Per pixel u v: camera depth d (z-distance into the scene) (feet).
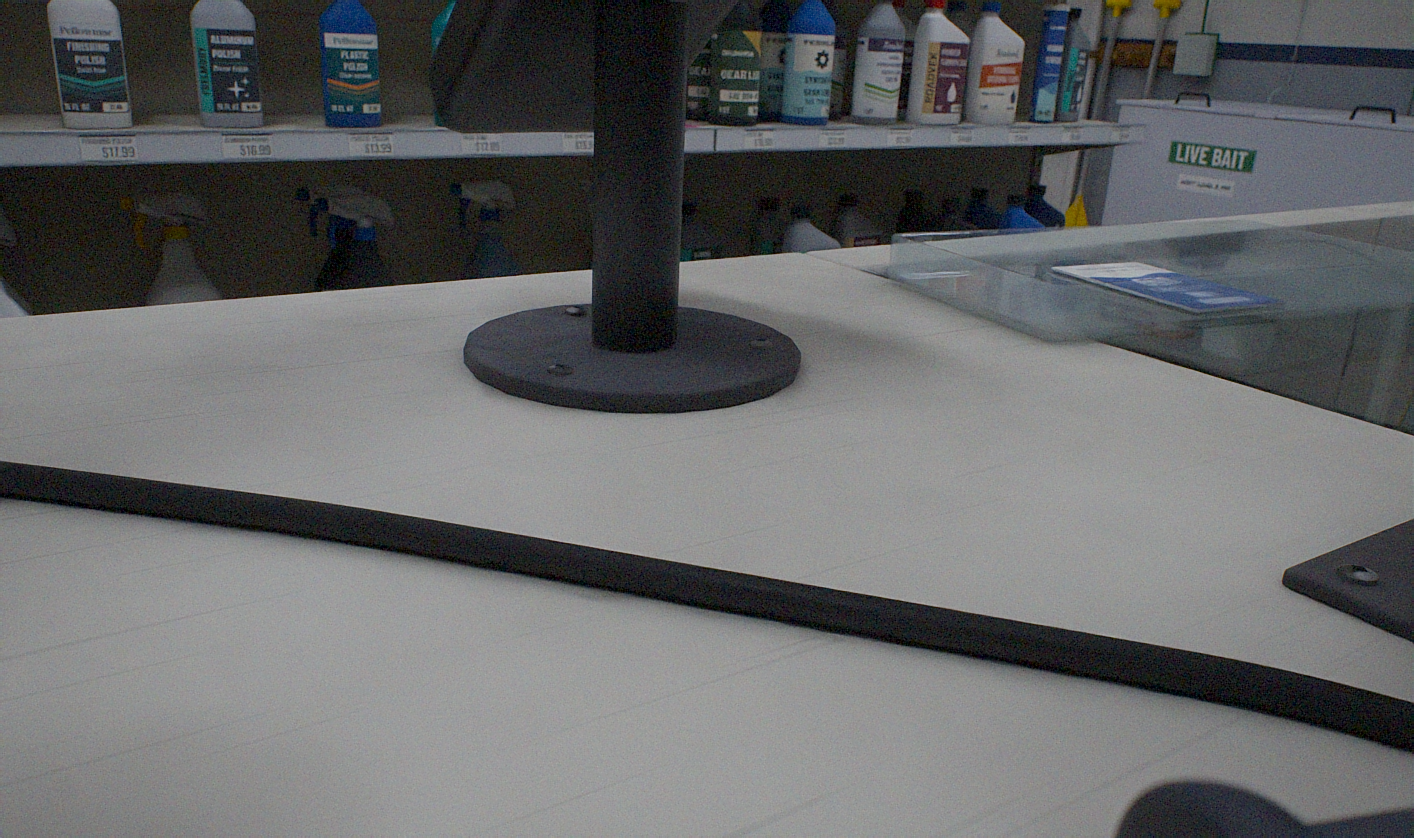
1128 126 7.883
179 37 5.252
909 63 7.267
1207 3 13.177
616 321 1.137
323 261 5.945
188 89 5.339
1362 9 11.891
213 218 5.577
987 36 7.171
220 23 4.699
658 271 1.123
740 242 7.437
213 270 5.652
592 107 1.249
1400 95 11.705
